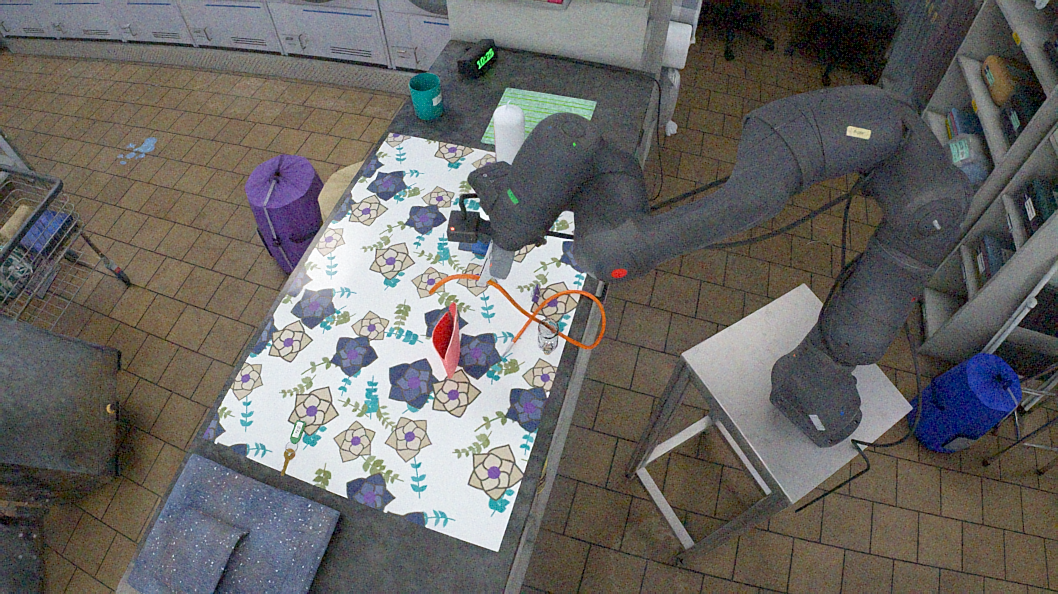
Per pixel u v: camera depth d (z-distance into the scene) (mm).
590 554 1872
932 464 1976
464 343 1137
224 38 3332
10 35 3911
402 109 1556
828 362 990
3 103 3607
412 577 891
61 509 1932
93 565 1817
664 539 1890
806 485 1057
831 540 1850
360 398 1074
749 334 1255
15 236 1879
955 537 1808
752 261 2549
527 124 1498
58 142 3248
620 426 2131
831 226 2660
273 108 3274
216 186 2915
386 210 1342
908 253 740
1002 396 1691
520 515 947
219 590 833
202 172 2984
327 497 967
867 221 2676
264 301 2487
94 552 1845
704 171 2877
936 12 2335
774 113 621
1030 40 1701
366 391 1082
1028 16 1812
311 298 1206
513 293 1201
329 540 915
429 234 1297
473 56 1585
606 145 664
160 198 2886
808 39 3611
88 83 3624
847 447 1096
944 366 2211
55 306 2266
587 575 1832
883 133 580
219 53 3428
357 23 2970
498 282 1218
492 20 1656
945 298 2291
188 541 847
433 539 926
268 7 3048
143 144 3159
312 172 2290
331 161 2984
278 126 3174
